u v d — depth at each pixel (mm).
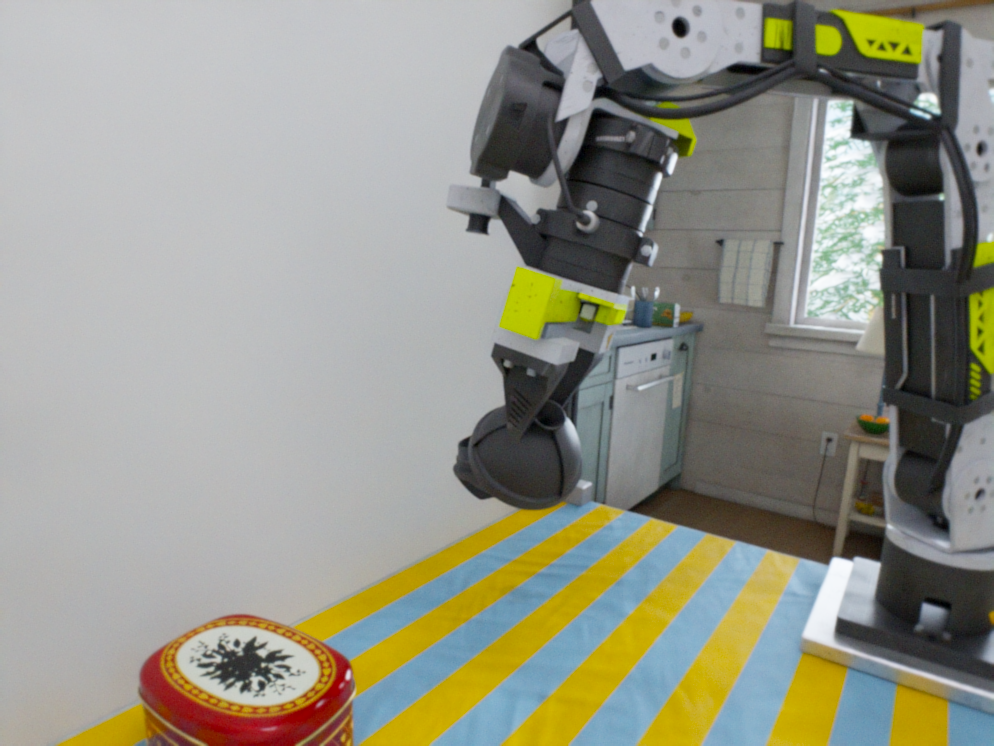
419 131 566
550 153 346
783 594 609
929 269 448
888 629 493
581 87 331
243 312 448
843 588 591
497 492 392
